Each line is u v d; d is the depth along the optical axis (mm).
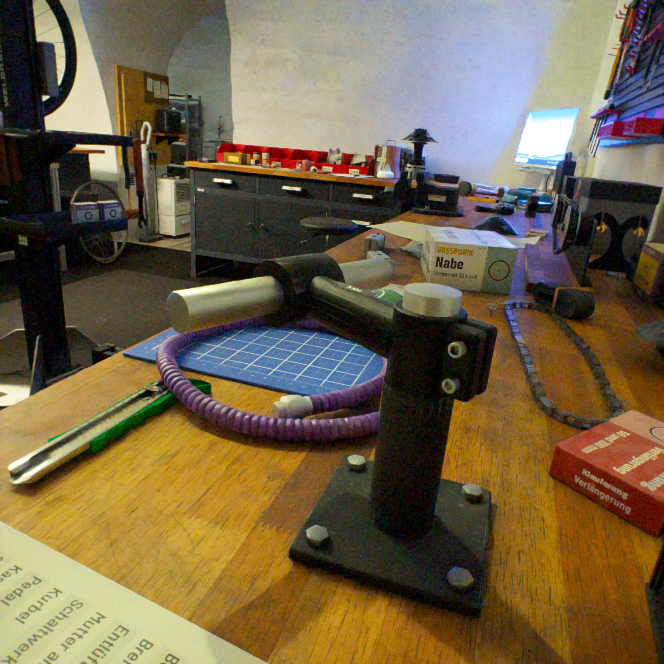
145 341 549
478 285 846
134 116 4831
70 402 419
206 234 3867
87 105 4602
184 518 304
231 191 3699
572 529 321
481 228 1521
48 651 221
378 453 287
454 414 449
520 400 485
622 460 352
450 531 299
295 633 239
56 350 2249
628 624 257
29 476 321
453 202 1801
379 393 459
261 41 3797
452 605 254
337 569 270
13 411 400
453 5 3246
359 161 3825
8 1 1782
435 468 279
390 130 3858
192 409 403
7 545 274
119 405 400
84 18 4128
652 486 326
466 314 259
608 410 479
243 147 4056
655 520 317
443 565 274
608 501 340
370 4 3392
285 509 318
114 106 4623
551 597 270
